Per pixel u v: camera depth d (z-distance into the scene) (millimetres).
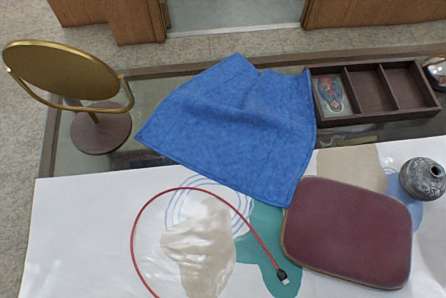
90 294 440
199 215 492
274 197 498
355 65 597
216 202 501
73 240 474
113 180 517
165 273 454
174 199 503
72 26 1955
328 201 480
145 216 491
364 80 606
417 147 547
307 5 1803
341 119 539
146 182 516
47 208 496
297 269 457
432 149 546
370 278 430
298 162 526
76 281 448
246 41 1898
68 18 1895
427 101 577
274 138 549
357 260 444
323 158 536
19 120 1647
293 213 471
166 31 1933
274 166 524
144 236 478
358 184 516
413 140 554
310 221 464
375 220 469
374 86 600
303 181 495
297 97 588
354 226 468
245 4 2046
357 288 445
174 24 1961
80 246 470
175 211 495
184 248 469
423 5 1864
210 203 501
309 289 444
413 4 1845
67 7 1824
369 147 547
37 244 470
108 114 559
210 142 546
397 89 598
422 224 486
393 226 463
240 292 444
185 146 542
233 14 2002
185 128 558
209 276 453
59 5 1804
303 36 1919
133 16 1696
